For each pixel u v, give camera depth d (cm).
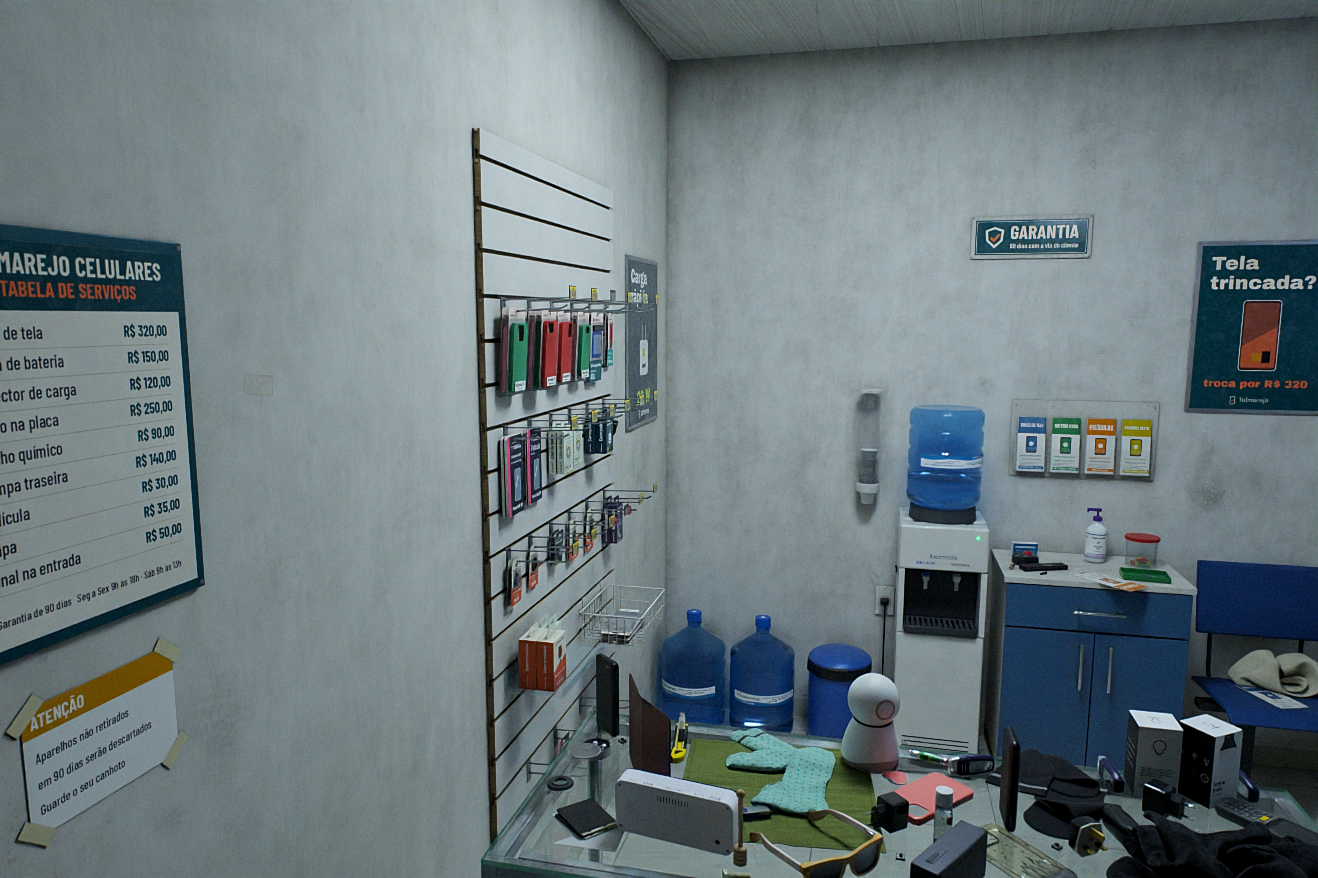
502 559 212.8
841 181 352.3
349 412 152.0
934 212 345.6
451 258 186.0
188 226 115.3
